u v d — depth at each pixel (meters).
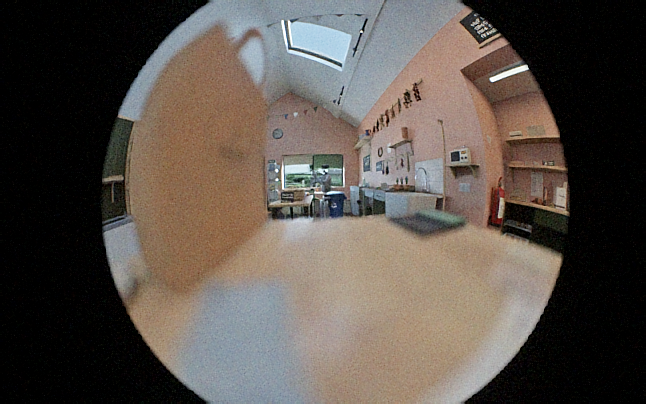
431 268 0.094
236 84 0.096
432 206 1.326
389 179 2.722
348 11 0.590
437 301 0.056
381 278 0.095
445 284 0.069
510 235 0.654
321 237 0.188
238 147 0.141
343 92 2.977
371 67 1.804
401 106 1.887
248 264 0.107
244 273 0.092
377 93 2.503
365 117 3.727
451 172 1.093
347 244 0.164
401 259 0.119
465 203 0.985
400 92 1.787
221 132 0.099
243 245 0.146
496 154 0.715
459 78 0.598
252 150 0.184
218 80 0.063
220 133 0.098
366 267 0.113
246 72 0.104
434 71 0.883
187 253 0.056
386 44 1.092
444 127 1.121
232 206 0.135
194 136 0.062
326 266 0.117
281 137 4.436
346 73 2.209
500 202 0.611
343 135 4.720
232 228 0.132
